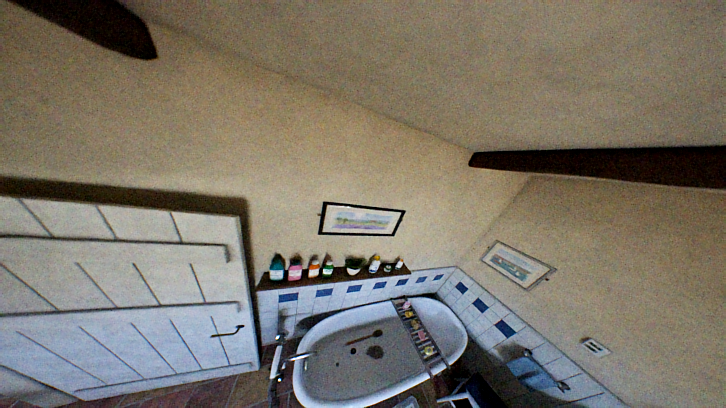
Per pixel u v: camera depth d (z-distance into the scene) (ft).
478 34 0.801
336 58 1.250
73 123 1.500
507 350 4.347
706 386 2.232
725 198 2.273
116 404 3.379
